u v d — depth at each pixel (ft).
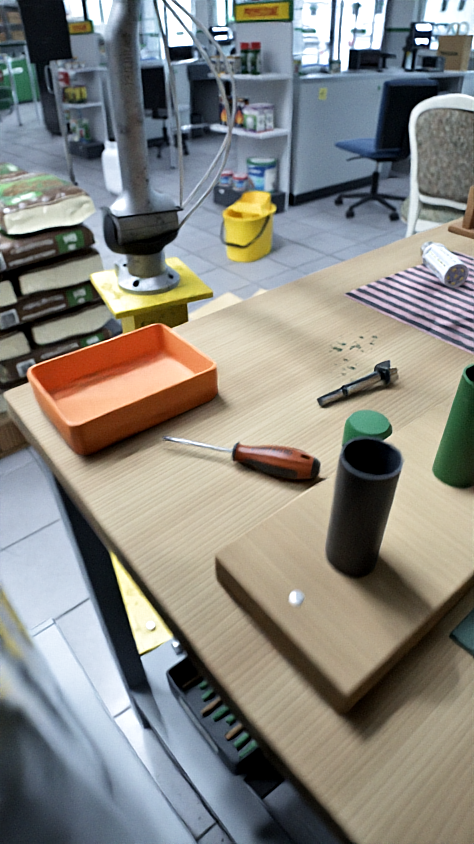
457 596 1.055
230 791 2.595
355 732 0.906
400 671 0.992
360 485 0.885
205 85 19.986
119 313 2.585
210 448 1.463
